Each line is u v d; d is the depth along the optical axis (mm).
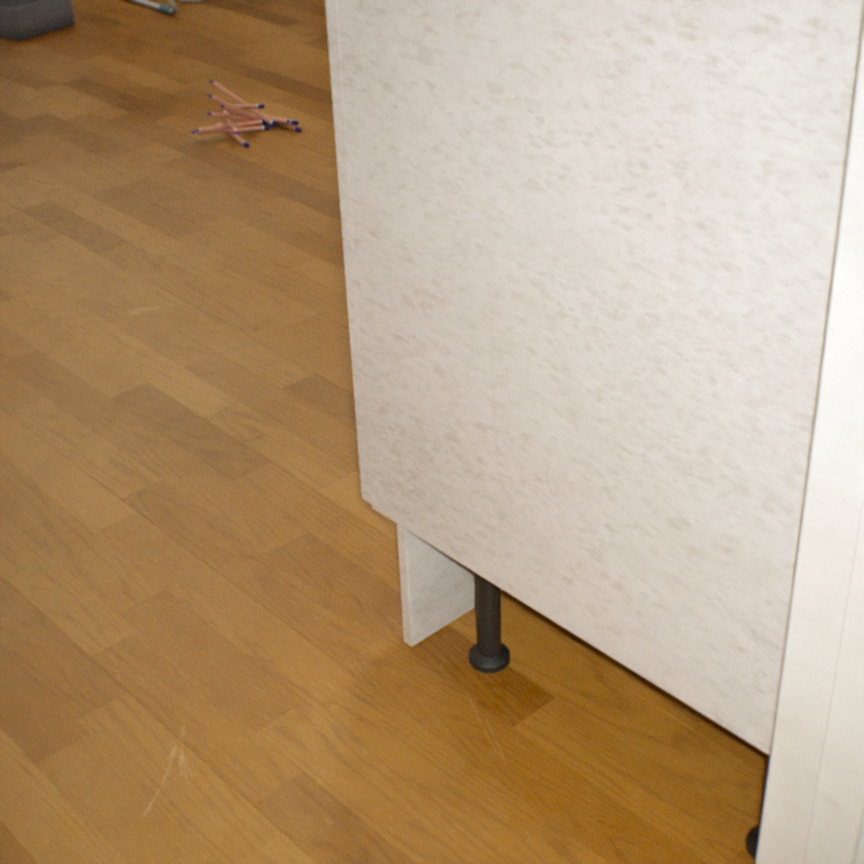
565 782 1416
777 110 945
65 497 1883
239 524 1816
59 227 2660
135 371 2171
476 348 1295
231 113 3006
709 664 1221
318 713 1514
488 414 1320
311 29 3727
